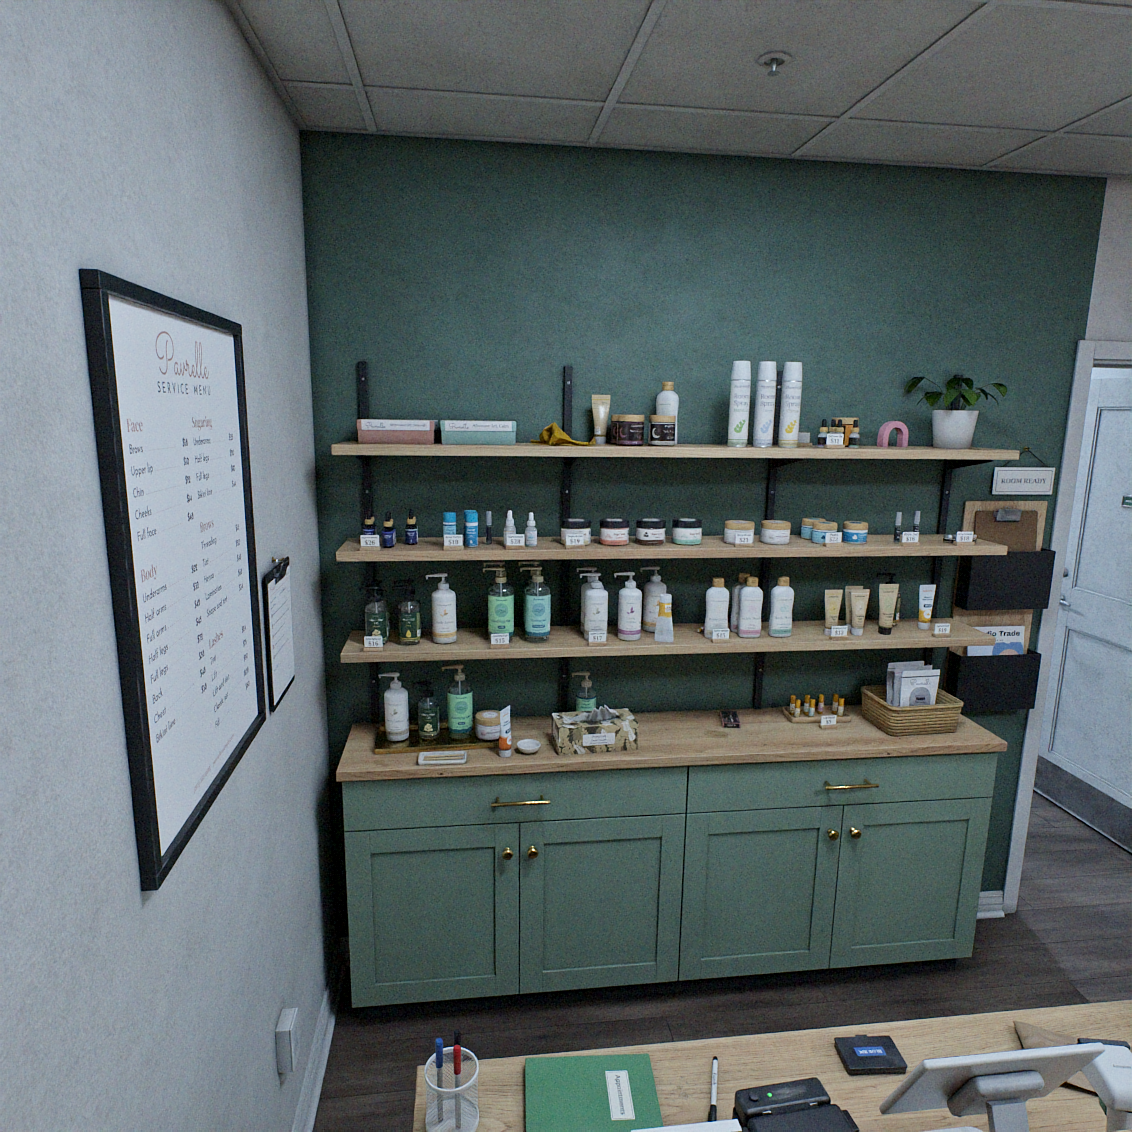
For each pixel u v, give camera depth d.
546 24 1.550
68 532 0.868
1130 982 2.599
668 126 2.092
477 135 2.182
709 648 2.321
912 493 2.584
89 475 0.918
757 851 2.399
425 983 2.331
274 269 1.840
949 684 2.702
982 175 2.410
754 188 2.329
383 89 1.867
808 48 1.635
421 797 2.214
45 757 0.815
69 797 0.864
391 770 2.166
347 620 2.423
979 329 2.504
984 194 2.422
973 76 1.758
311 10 1.509
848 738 2.418
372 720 2.479
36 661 0.800
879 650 2.680
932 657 2.712
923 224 2.415
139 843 1.037
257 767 1.642
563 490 2.416
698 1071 1.307
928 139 2.162
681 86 1.835
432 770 2.182
